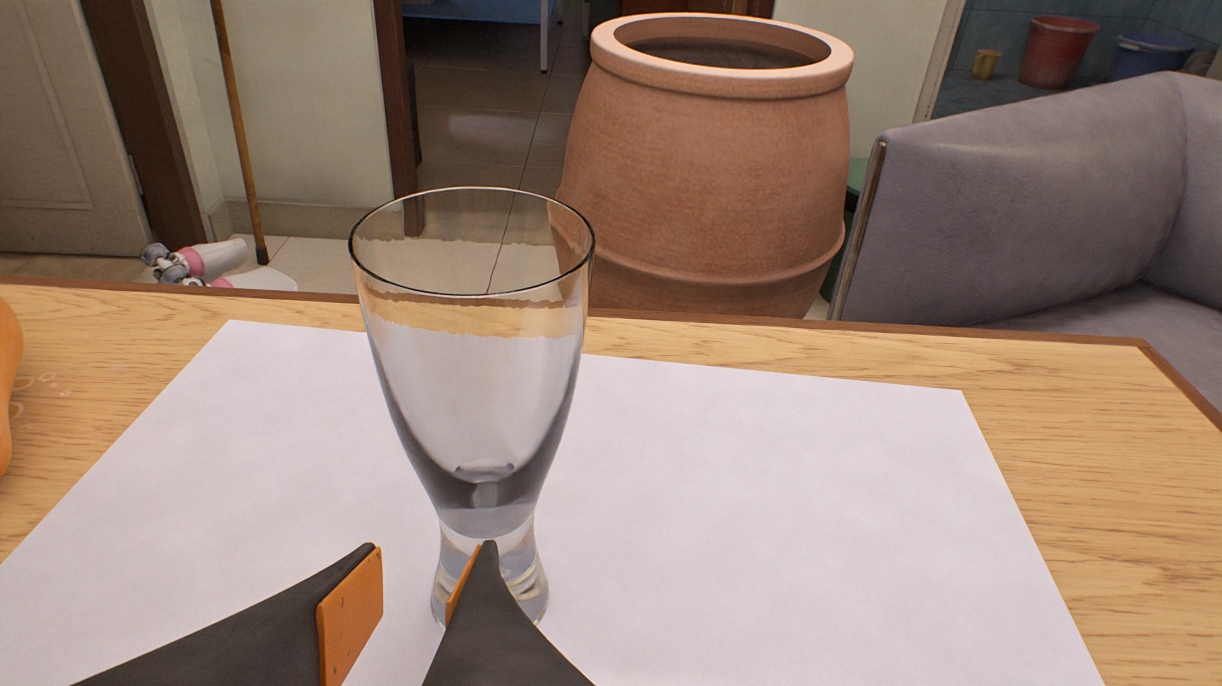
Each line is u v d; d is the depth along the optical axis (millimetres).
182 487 338
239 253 1743
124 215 1935
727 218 1231
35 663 267
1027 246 971
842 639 290
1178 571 327
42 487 335
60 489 334
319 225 2127
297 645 123
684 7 2868
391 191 2078
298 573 303
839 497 352
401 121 1982
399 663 273
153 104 1803
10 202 1907
